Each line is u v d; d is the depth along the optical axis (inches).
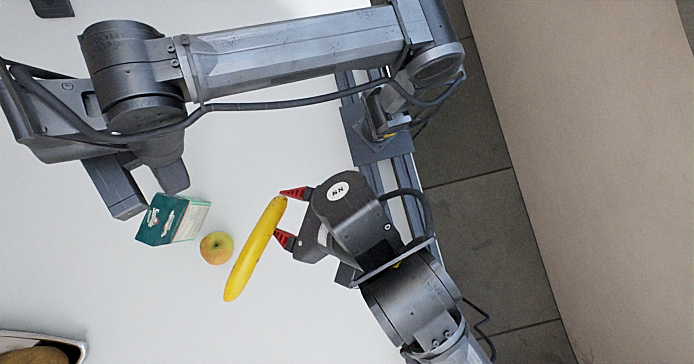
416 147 69.27
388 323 11.59
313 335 30.73
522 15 54.77
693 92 35.34
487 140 69.42
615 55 40.85
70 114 11.21
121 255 31.51
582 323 59.91
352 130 30.94
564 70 48.73
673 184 38.71
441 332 11.71
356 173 13.68
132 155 15.58
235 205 32.00
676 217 39.54
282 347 30.62
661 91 37.38
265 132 32.78
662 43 36.59
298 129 32.81
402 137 30.86
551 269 64.55
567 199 54.95
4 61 11.02
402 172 30.75
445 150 69.20
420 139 69.46
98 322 30.88
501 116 68.59
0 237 31.73
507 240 67.23
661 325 46.07
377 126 25.16
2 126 32.81
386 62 14.25
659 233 41.68
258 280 31.25
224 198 32.08
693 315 42.33
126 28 10.54
